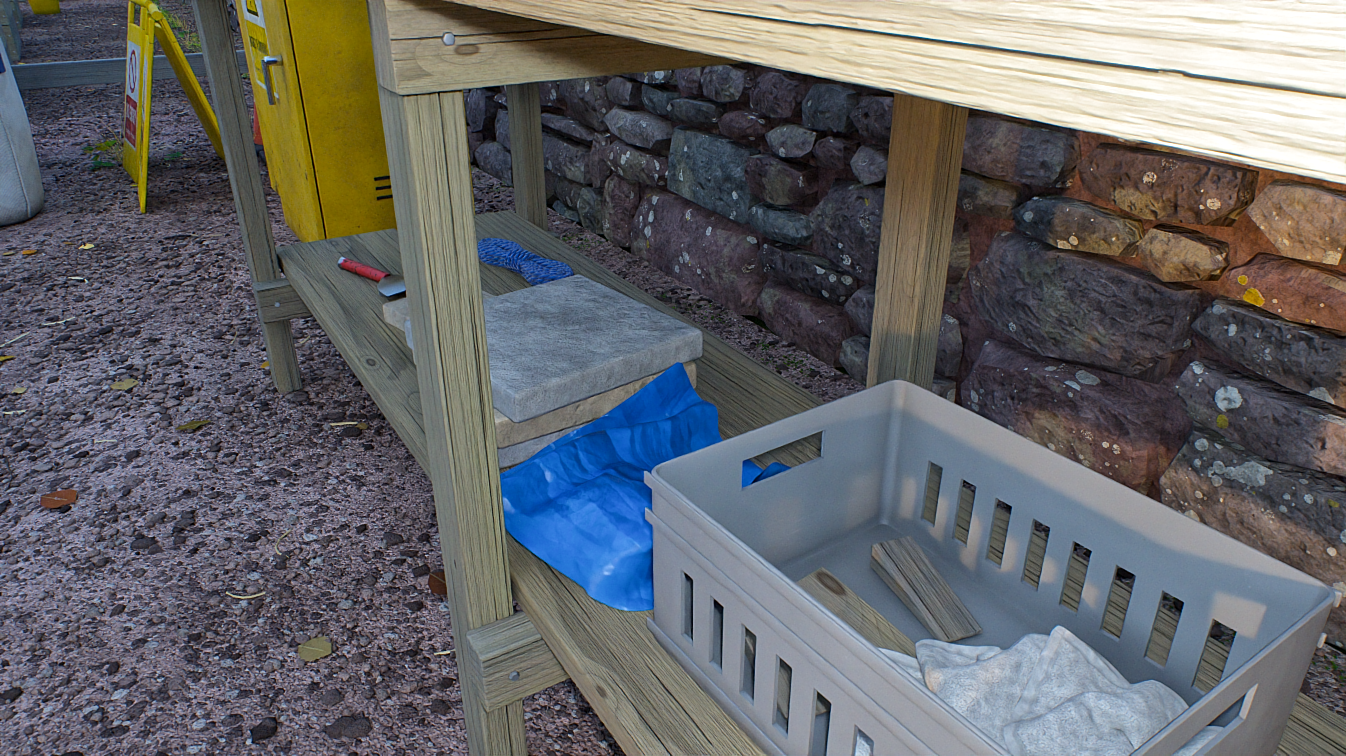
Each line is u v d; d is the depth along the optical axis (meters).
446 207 0.739
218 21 1.584
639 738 0.748
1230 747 0.610
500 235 1.924
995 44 0.199
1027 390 1.580
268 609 1.298
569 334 1.170
